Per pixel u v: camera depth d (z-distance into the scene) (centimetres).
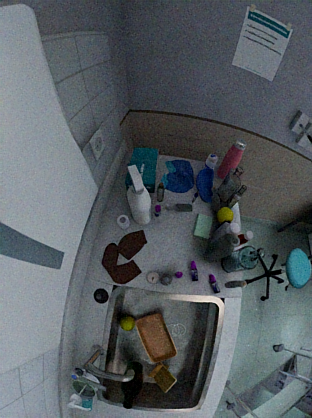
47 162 11.4
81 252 41.7
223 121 62.9
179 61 39.8
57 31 9.2
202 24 22.5
